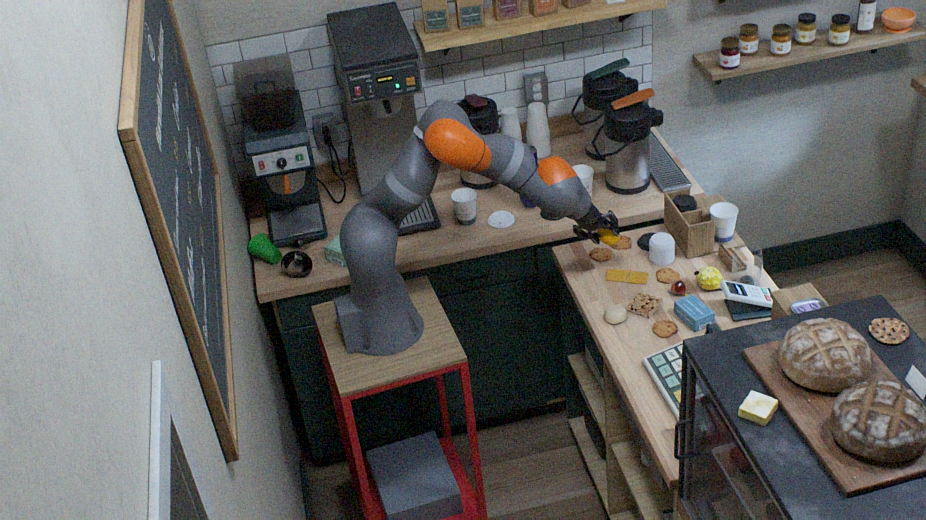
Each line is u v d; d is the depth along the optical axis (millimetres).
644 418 2935
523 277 3787
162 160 1955
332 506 3994
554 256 3592
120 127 1639
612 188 3835
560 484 3972
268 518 2595
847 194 4697
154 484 1334
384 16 3608
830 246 4827
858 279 4749
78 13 1534
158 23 2344
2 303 915
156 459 1368
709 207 3570
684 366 2498
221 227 2698
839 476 2080
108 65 1692
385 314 3234
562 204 3080
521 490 3967
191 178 2348
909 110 4510
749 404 2249
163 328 1686
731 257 3391
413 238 3735
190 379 1848
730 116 4330
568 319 3478
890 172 4680
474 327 3873
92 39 1600
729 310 3246
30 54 1199
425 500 3648
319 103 3908
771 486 2103
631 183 3792
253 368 3015
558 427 4205
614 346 3183
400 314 3260
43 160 1157
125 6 2013
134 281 1528
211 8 3622
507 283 3790
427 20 3674
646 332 3219
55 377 1028
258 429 2801
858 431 2081
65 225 1194
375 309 3221
